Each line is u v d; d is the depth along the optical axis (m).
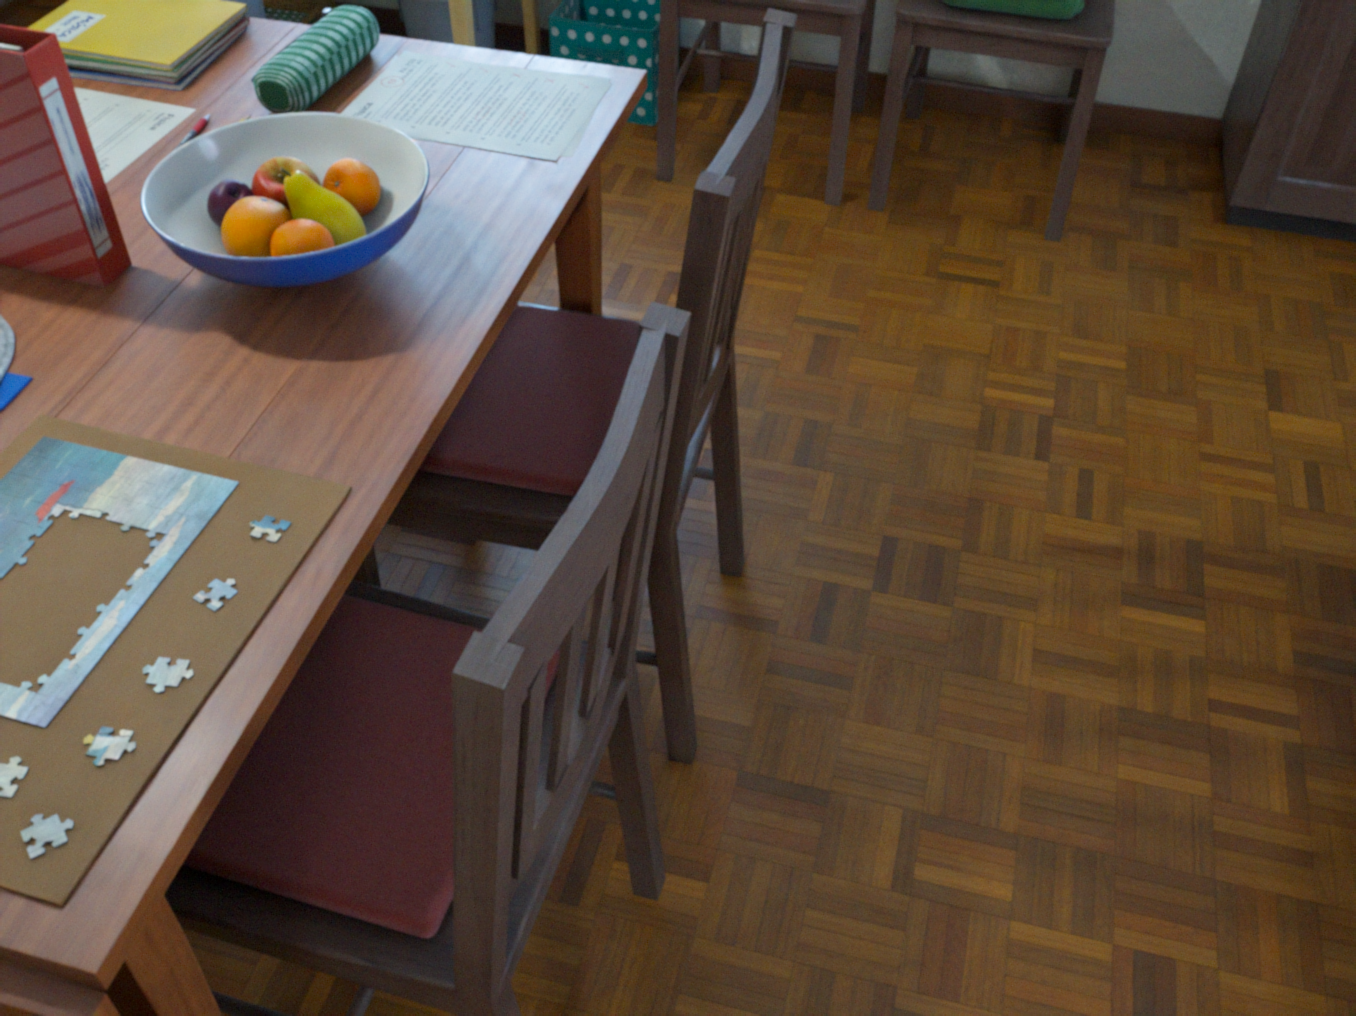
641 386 0.985
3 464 1.146
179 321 1.306
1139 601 2.064
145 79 1.657
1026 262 2.745
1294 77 2.567
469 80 1.683
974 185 2.965
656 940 1.643
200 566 1.062
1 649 0.998
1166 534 2.172
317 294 1.342
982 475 2.269
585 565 0.904
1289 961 1.633
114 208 1.455
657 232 2.807
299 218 1.319
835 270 2.713
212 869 1.182
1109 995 1.598
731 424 1.867
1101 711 1.908
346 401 1.220
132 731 0.942
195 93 1.651
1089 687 1.939
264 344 1.281
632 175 2.976
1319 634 2.019
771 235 2.805
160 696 0.968
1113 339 2.557
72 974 0.830
